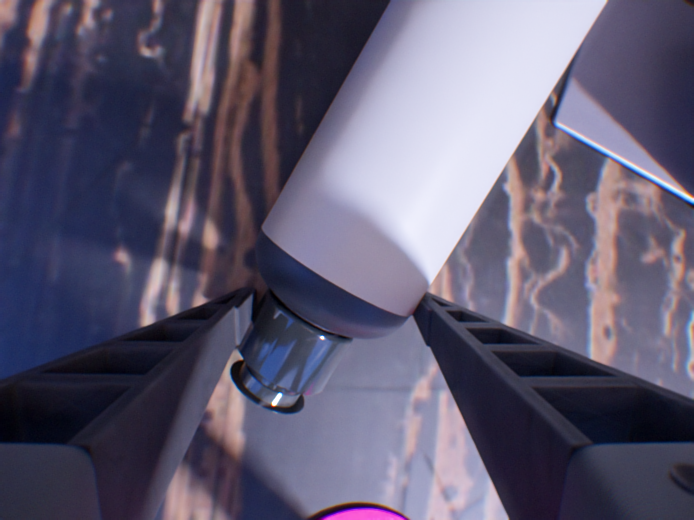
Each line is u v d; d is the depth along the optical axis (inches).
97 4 5.72
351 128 3.92
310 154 4.25
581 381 2.38
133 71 5.72
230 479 5.38
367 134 3.82
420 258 4.05
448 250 4.37
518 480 2.18
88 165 5.45
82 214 5.36
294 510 5.50
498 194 6.78
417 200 3.81
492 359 2.71
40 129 5.37
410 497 5.87
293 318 4.40
